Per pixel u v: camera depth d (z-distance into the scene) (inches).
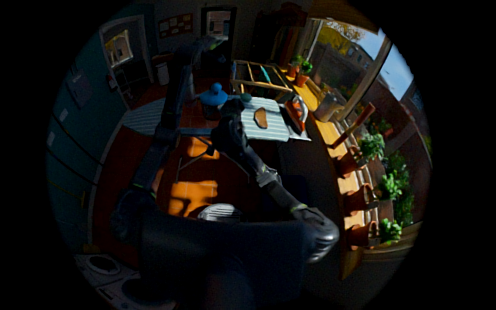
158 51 75.63
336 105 19.36
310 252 6.10
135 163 51.84
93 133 34.81
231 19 57.53
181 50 8.08
